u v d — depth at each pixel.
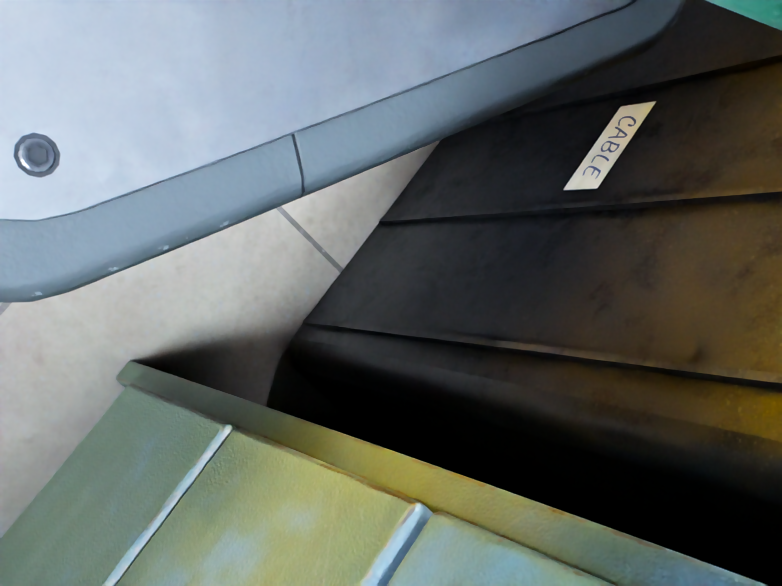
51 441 0.452
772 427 0.255
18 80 0.189
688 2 0.456
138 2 0.201
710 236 0.325
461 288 0.419
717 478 0.265
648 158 0.386
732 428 0.263
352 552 0.222
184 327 0.483
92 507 0.340
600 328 0.332
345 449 0.282
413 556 0.207
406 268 0.470
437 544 0.204
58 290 0.197
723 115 0.370
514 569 0.185
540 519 0.210
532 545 0.206
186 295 0.483
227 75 0.212
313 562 0.230
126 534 0.308
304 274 0.518
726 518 0.285
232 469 0.289
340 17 0.226
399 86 0.235
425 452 0.479
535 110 0.487
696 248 0.326
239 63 0.213
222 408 0.359
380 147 0.235
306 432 0.304
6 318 0.439
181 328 0.483
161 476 0.320
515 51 0.255
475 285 0.412
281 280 0.511
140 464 0.338
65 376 0.454
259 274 0.504
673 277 0.324
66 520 0.348
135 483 0.330
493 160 0.486
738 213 0.324
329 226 0.525
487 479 0.441
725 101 0.376
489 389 0.354
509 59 0.254
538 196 0.427
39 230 0.193
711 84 0.392
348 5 0.227
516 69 0.256
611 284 0.345
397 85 0.235
